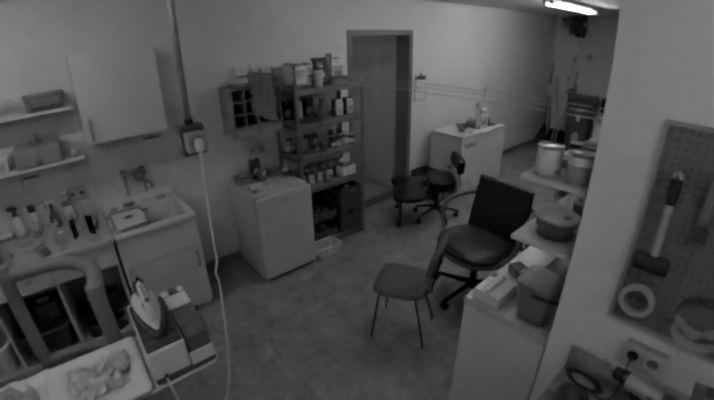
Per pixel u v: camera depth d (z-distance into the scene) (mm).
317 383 2425
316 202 4216
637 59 999
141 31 2695
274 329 2904
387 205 4975
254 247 3458
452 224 4444
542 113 7620
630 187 1113
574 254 1320
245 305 3172
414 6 4434
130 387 1372
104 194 2863
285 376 2480
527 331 1593
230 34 3153
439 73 5091
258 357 2637
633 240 1120
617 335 1255
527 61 6605
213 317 3030
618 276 1209
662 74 959
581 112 6656
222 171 3488
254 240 3406
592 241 1255
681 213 993
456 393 2073
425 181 5090
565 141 7055
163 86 2928
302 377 2472
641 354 1157
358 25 3993
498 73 6068
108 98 2443
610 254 1215
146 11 2672
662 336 1104
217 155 3410
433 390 2348
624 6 982
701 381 1044
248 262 3718
